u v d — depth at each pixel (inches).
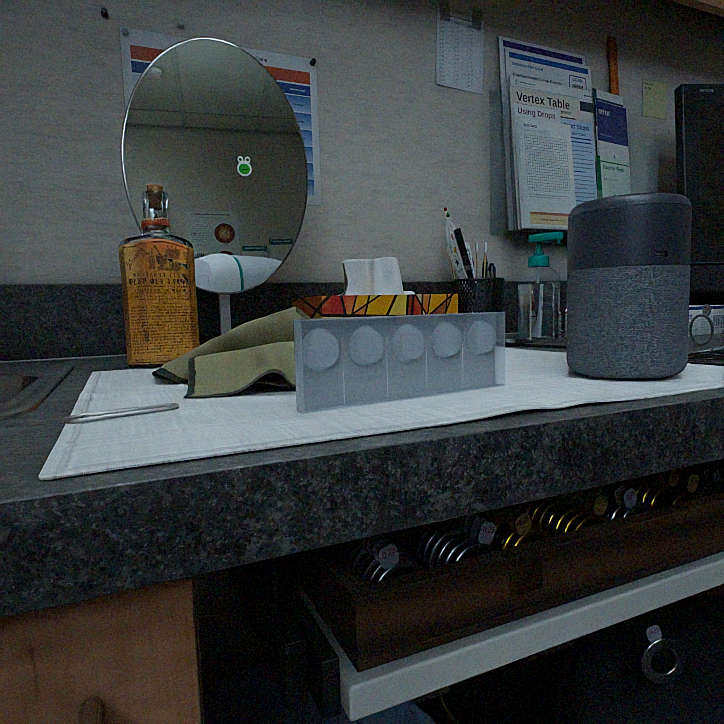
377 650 10.87
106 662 8.08
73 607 7.84
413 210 36.63
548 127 38.49
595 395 12.31
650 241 13.62
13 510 6.58
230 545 7.73
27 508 6.64
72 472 7.47
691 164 39.17
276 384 14.16
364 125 34.68
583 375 15.77
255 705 26.94
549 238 30.50
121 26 28.56
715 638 19.14
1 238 27.08
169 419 11.04
